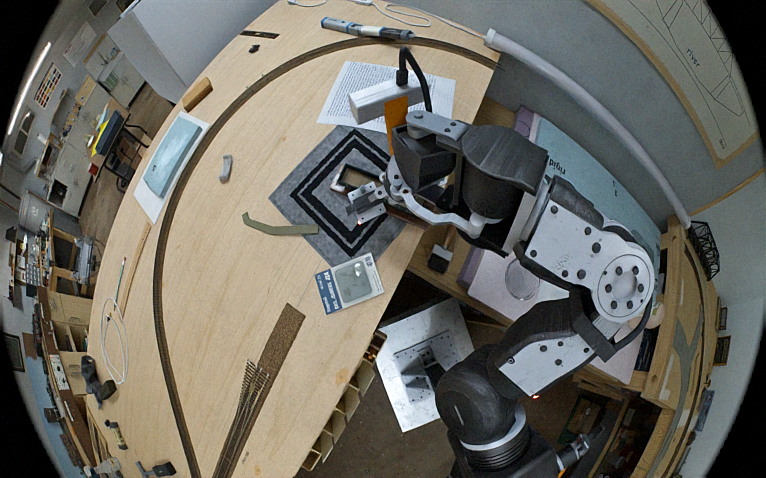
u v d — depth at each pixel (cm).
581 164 62.7
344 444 122.6
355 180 43.0
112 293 41.4
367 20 60.0
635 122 43.4
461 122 19.7
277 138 49.6
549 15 39.4
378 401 129.7
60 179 106.0
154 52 43.6
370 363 48.9
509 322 62.7
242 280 42.6
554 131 65.5
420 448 121.3
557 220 14.2
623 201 59.8
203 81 53.3
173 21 40.0
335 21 56.2
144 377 36.5
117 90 164.3
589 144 65.8
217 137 50.8
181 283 42.4
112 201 168.2
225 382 37.9
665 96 27.0
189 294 41.9
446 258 65.4
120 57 138.3
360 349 39.8
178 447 32.5
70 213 142.4
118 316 39.6
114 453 25.5
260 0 66.6
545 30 44.4
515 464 19.6
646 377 41.2
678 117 26.4
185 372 37.8
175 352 38.8
